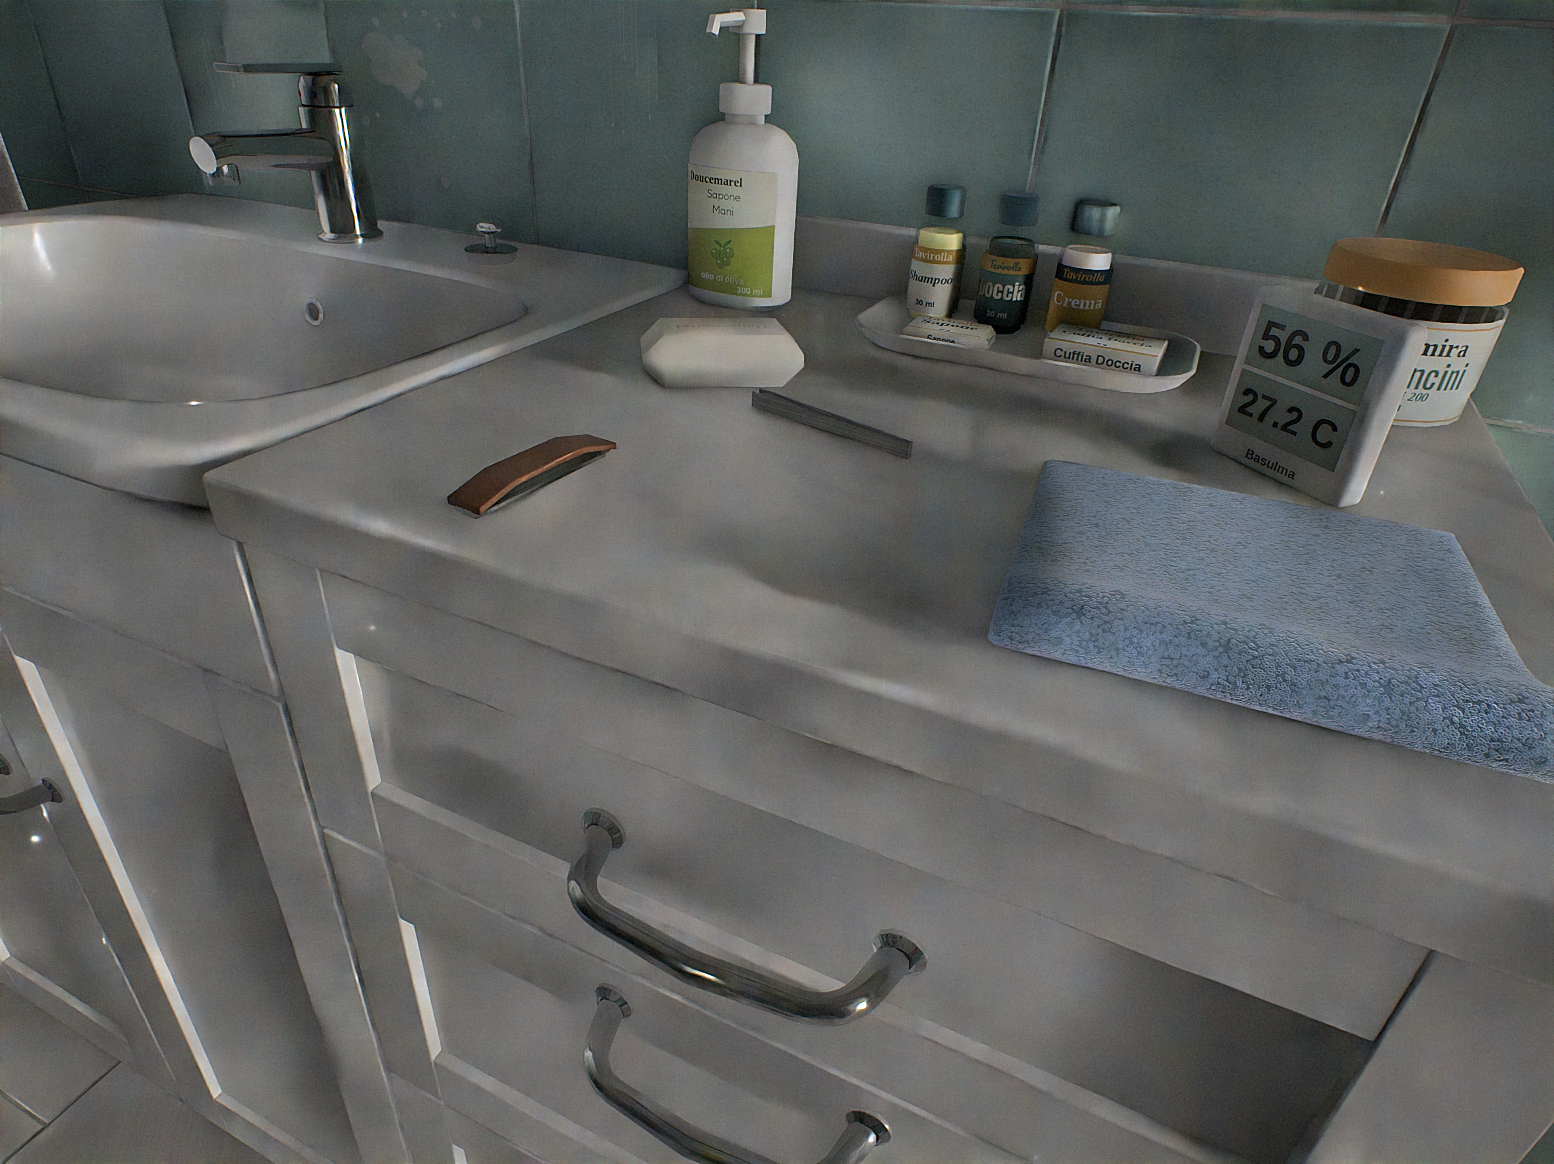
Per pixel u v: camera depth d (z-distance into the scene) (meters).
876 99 0.624
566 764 0.387
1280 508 0.359
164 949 0.709
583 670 0.344
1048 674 0.283
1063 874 0.289
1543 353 0.531
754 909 0.376
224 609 0.434
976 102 0.599
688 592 0.315
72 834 0.660
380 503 0.361
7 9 0.942
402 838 0.459
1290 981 0.270
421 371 0.495
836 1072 0.390
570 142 0.737
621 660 0.318
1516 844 0.230
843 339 0.582
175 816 0.587
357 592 0.383
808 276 0.685
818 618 0.304
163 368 0.831
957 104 0.605
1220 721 0.267
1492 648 0.279
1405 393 0.469
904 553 0.345
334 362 0.767
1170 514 0.350
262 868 0.565
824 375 0.520
